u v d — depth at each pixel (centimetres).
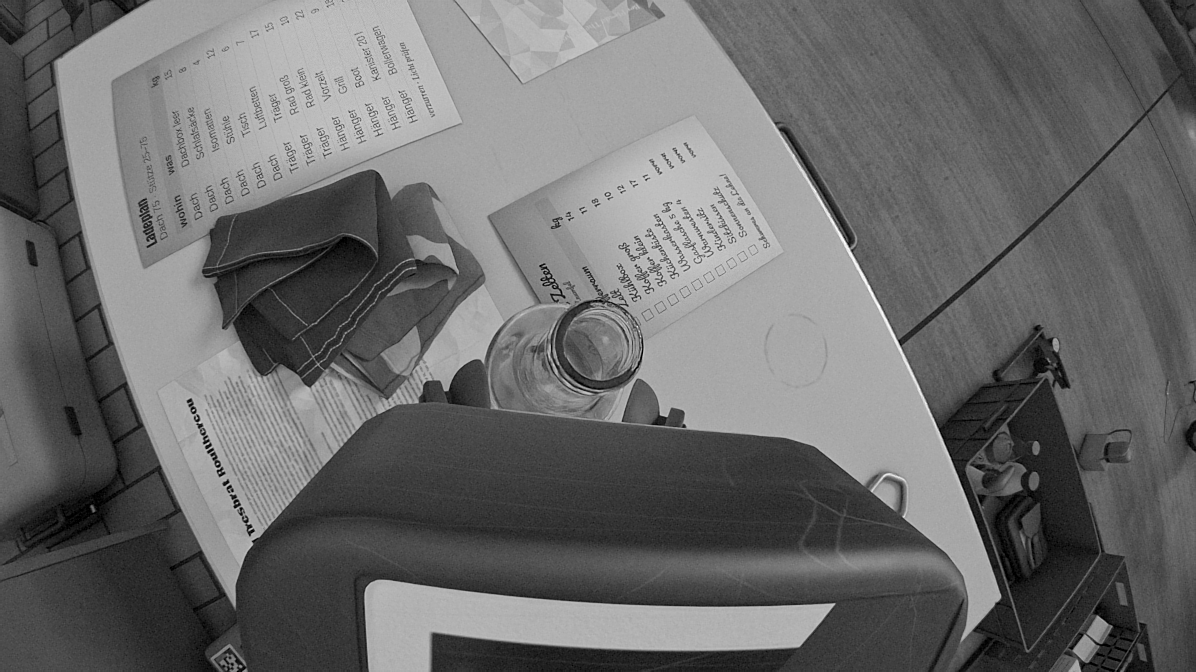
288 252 35.0
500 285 42.2
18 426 67.2
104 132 37.7
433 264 39.1
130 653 62.2
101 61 38.4
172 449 35.7
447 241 38.6
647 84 47.3
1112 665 105.3
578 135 45.3
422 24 44.5
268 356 37.2
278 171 40.1
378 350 38.4
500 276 42.3
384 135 42.2
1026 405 121.0
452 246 39.8
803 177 48.7
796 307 46.5
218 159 39.2
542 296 42.3
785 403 44.9
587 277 43.2
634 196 45.0
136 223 37.2
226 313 35.5
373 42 43.1
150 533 85.3
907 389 47.5
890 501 45.5
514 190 43.6
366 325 38.1
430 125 43.0
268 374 38.0
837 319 47.1
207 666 78.9
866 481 45.3
